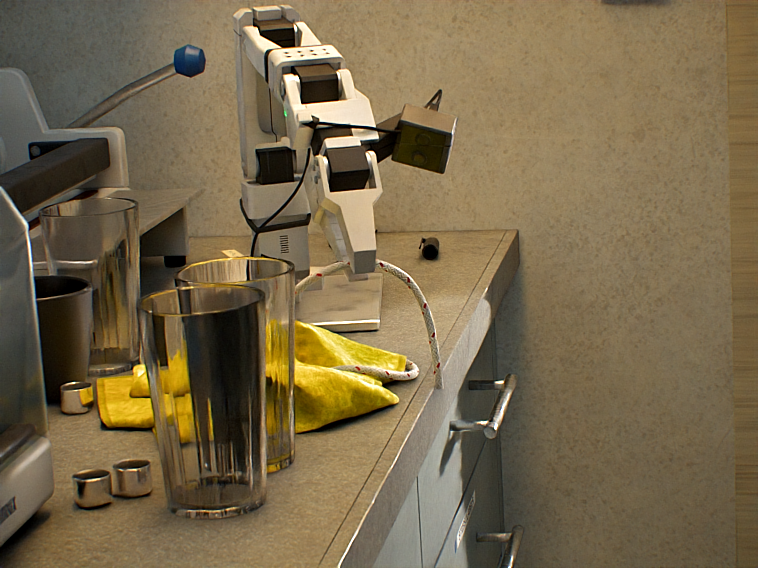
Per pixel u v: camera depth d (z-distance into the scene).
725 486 1.971
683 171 1.906
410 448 1.278
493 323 1.961
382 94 1.944
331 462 1.224
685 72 1.883
